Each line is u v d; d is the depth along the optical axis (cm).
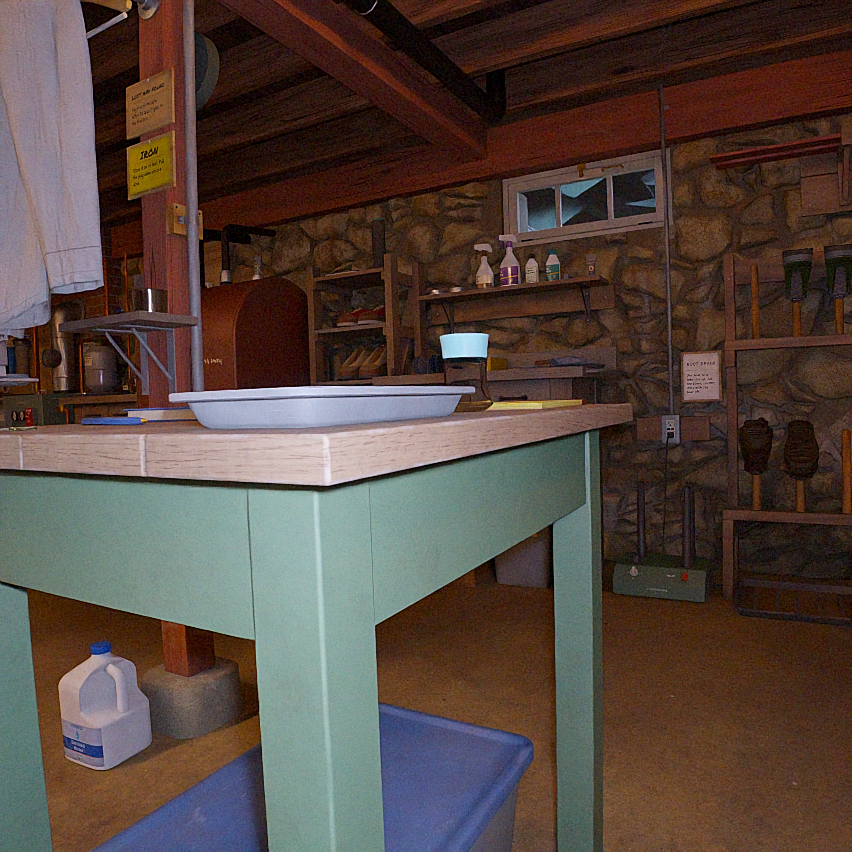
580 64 269.9
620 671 177.2
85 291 457.4
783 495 254.9
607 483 289.2
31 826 61.9
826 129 240.0
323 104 286.7
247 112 309.1
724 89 255.8
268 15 184.6
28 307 107.8
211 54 153.8
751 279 244.8
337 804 38.1
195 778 130.8
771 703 153.7
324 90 286.1
